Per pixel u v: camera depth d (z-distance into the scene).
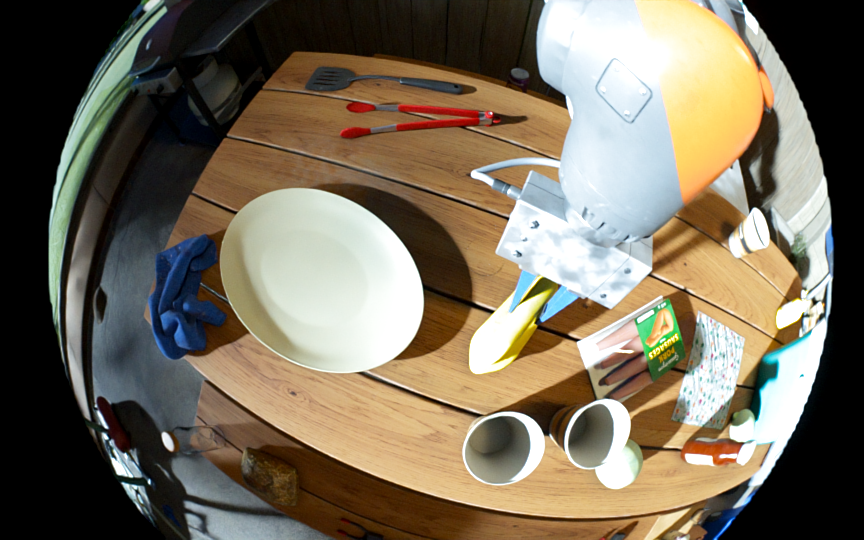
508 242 0.312
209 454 0.642
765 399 0.345
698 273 0.510
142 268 1.252
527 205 0.270
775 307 0.482
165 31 0.608
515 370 0.460
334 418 0.432
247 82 1.302
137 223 1.340
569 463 0.411
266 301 0.475
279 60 1.518
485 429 0.428
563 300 0.360
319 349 0.451
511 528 0.621
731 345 0.459
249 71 1.673
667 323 0.448
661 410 0.431
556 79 0.179
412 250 0.514
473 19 1.035
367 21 1.168
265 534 0.866
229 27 0.755
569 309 0.489
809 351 0.191
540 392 0.450
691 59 0.096
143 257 1.273
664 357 0.431
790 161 0.628
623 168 0.174
